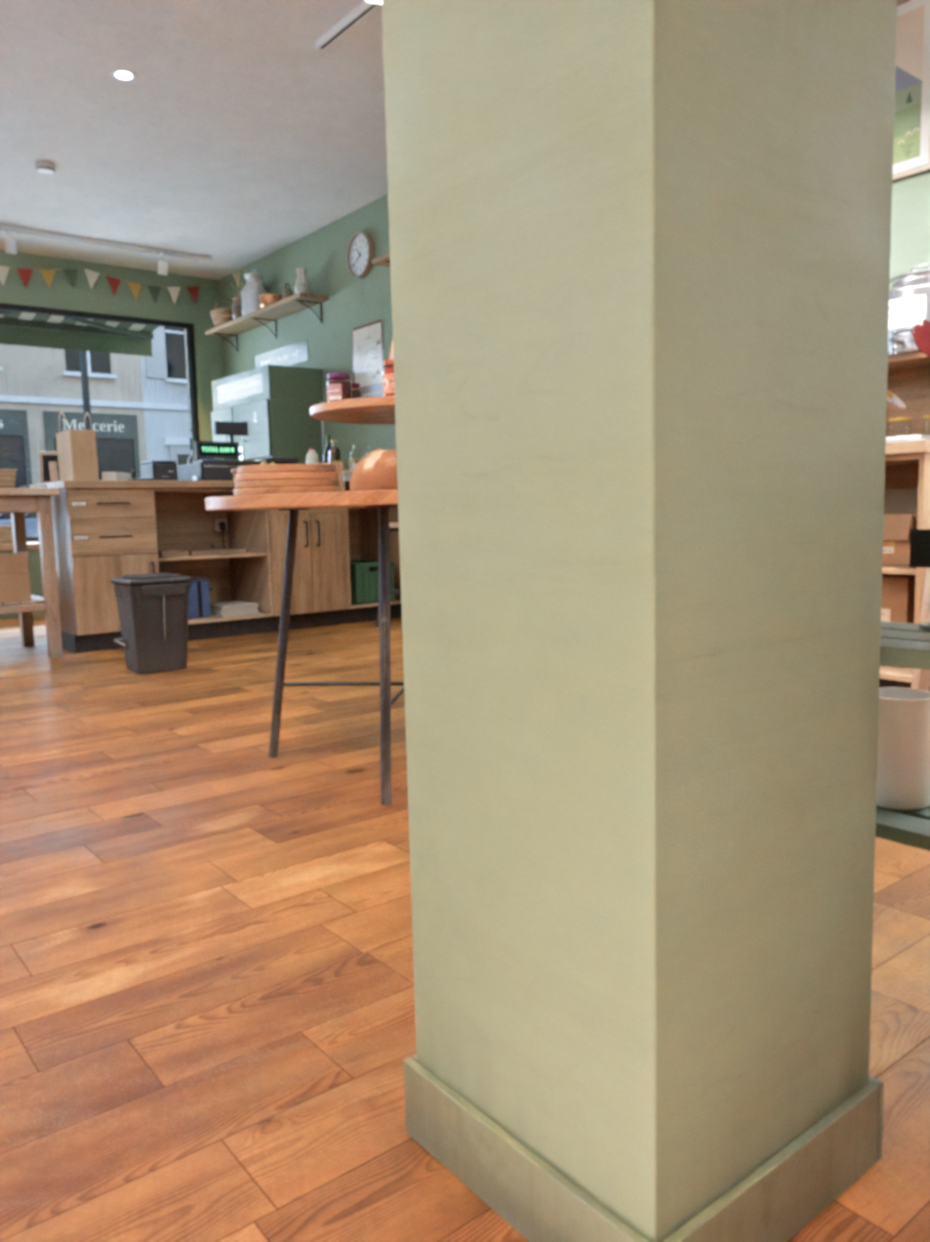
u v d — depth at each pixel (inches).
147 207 247.18
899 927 61.13
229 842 80.28
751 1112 33.89
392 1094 44.92
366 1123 42.83
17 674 171.82
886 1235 35.54
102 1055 48.81
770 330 31.07
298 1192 38.58
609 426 29.19
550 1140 34.69
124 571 200.20
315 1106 44.16
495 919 36.11
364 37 161.78
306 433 273.74
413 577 38.37
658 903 29.65
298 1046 49.18
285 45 163.85
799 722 33.93
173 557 207.96
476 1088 38.15
